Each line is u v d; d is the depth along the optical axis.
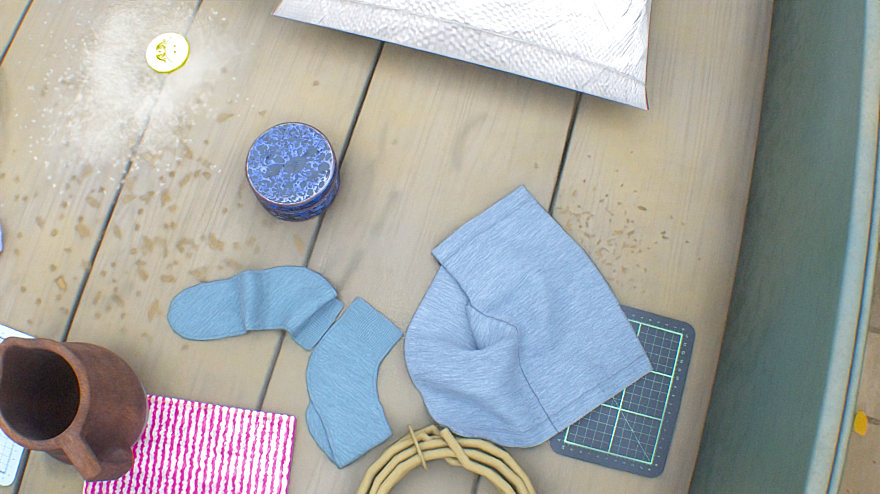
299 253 0.939
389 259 0.938
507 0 0.900
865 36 0.677
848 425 0.585
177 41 1.004
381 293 0.927
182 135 0.979
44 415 0.827
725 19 1.027
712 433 0.839
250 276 0.900
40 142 0.977
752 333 0.805
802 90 0.830
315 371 0.898
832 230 0.661
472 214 0.952
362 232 0.946
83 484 0.865
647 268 0.935
